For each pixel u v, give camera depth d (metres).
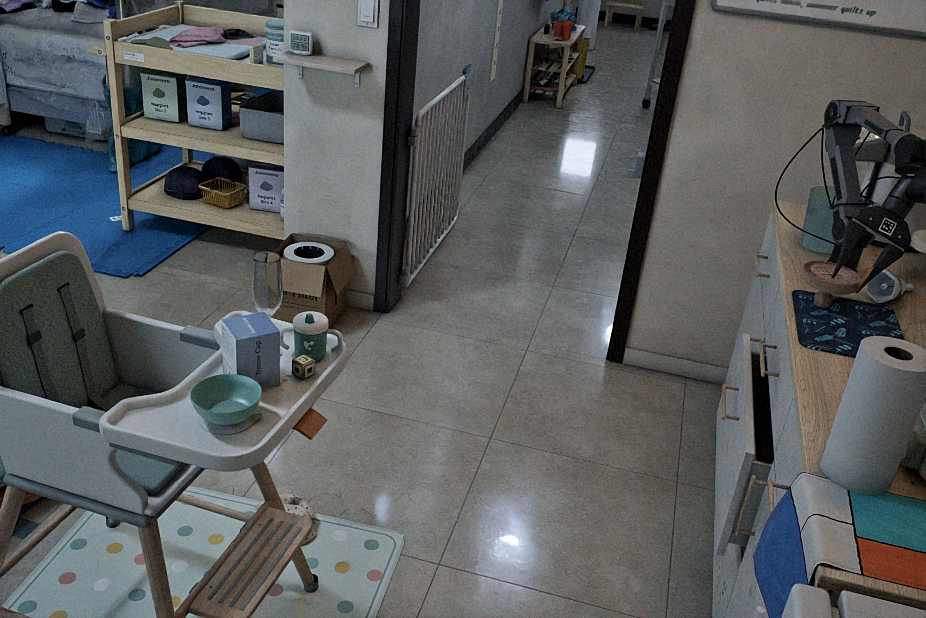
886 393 1.360
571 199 4.922
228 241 4.054
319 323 1.775
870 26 2.695
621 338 3.362
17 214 4.082
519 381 3.235
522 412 3.063
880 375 1.357
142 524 1.682
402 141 3.309
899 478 1.489
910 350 1.395
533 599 2.318
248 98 4.055
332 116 3.292
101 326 1.939
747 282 3.153
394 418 2.965
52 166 4.636
